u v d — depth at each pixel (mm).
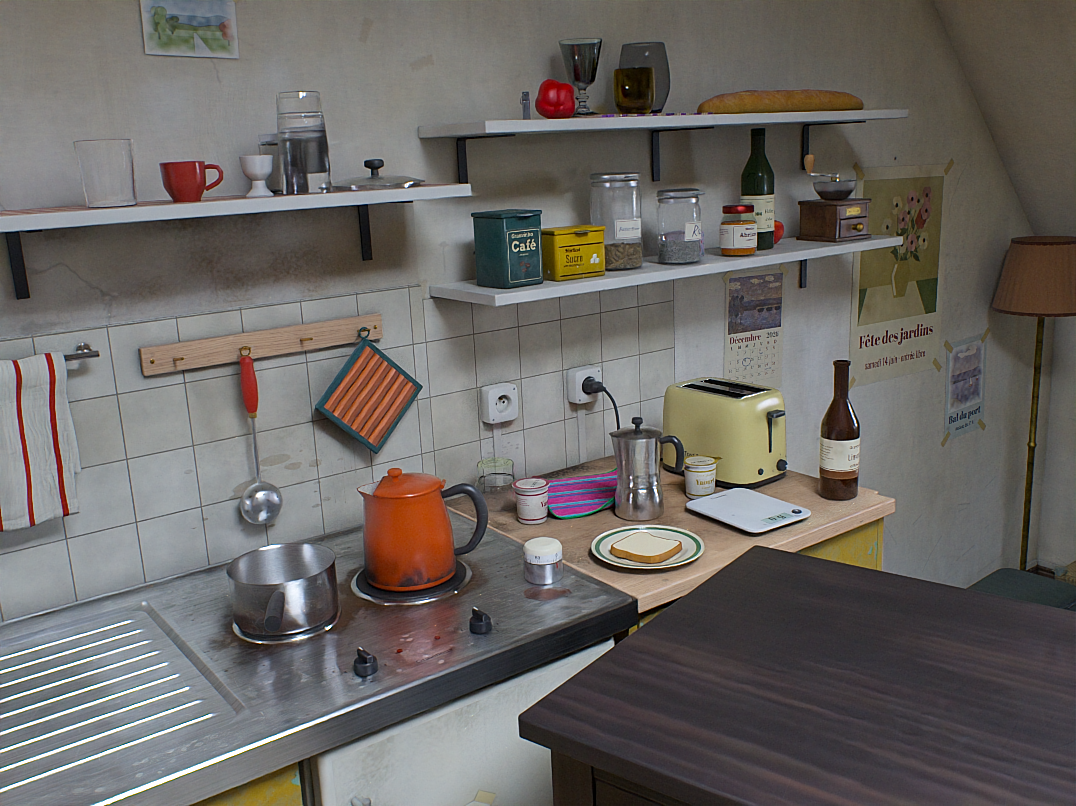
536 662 1471
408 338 1935
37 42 1494
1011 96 2819
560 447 2202
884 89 2658
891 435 2937
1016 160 3001
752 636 1399
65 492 1559
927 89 2765
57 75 1517
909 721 1180
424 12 1851
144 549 1705
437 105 1898
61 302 1573
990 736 1144
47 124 1520
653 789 1123
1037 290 2909
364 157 1829
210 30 1632
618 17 2111
